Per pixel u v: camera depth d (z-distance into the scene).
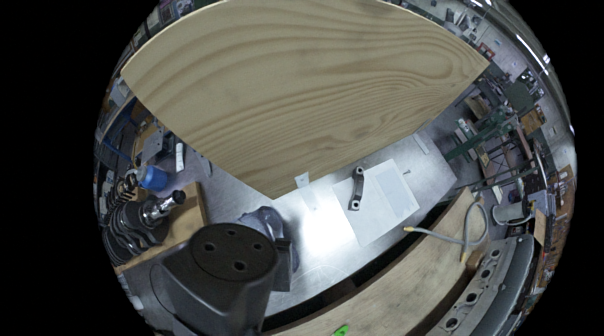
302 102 0.114
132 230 0.114
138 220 0.129
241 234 0.084
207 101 0.064
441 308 0.258
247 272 0.057
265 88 0.083
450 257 0.324
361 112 0.180
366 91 0.142
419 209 0.399
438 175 0.462
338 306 0.247
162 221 0.206
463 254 0.317
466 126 1.083
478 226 0.381
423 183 0.436
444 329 0.164
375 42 0.086
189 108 0.059
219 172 0.340
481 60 0.173
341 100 0.138
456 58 0.143
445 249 0.332
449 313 0.207
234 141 0.108
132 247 0.112
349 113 0.168
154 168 0.242
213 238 0.066
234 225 0.090
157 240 0.166
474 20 2.149
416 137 0.505
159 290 0.152
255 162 0.155
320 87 0.108
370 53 0.095
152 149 0.254
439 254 0.324
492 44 2.184
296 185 0.330
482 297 0.168
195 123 0.070
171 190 0.285
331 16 0.056
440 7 2.852
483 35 2.266
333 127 0.180
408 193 0.411
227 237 0.074
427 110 0.323
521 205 0.991
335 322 0.229
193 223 0.258
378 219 0.367
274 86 0.085
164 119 0.050
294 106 0.113
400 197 0.402
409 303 0.263
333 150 0.253
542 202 0.886
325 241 0.327
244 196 0.332
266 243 0.088
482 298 0.165
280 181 0.253
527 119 2.269
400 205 0.393
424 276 0.296
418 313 0.251
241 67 0.061
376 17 0.064
